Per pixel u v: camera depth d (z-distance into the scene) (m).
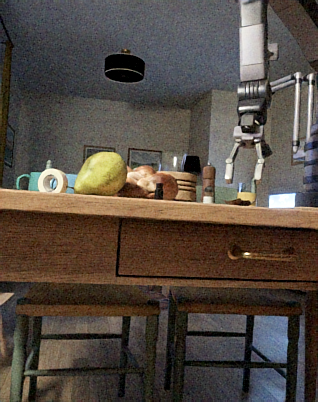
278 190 5.143
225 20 3.481
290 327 1.309
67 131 6.019
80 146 6.047
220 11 3.336
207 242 0.601
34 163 5.903
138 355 2.011
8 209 0.504
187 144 6.384
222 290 1.537
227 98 5.379
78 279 0.565
